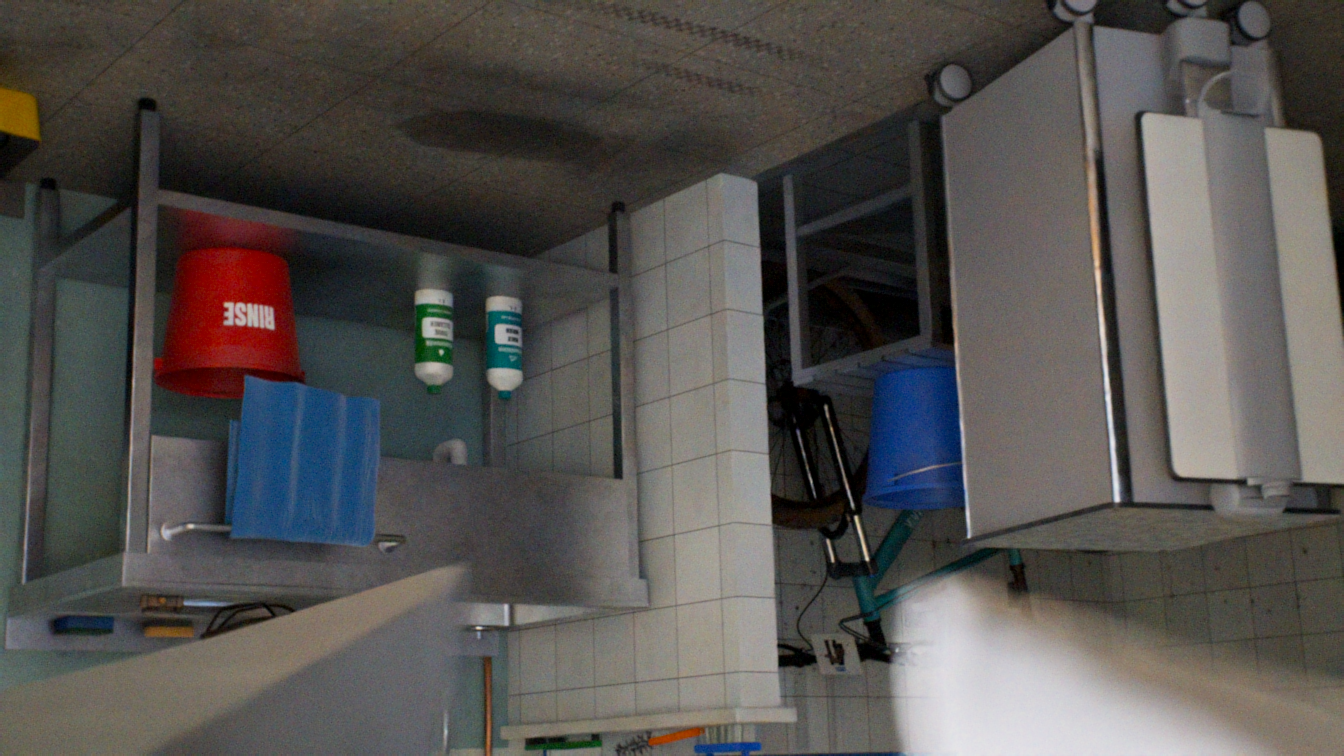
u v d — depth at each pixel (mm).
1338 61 3247
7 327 3580
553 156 3589
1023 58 3175
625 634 3802
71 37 2971
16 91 3186
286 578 3194
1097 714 109
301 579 3212
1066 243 2806
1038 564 5381
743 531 3562
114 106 3269
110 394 3683
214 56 3059
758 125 3454
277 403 3162
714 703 3541
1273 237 2723
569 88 3241
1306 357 2712
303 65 3106
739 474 3585
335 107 3299
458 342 4238
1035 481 2851
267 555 3189
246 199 3796
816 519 4245
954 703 138
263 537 3099
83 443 3629
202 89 3200
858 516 4260
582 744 3913
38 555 3471
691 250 3767
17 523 3518
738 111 3378
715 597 3575
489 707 4056
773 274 4258
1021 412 2899
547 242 4158
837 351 5021
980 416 3015
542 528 3569
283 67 3112
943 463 3431
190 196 3244
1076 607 5451
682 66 3157
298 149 3509
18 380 3573
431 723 139
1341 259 4509
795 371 3640
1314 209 2782
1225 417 2630
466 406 4218
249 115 3327
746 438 3615
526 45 3047
